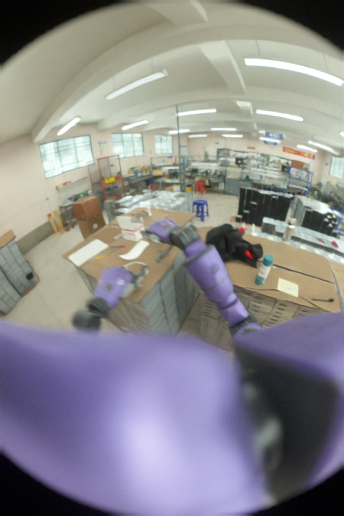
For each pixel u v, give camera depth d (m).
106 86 1.487
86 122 3.230
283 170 4.471
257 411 0.073
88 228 2.890
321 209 2.215
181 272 1.200
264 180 5.002
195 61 1.039
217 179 5.173
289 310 0.727
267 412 0.069
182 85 1.962
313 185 6.605
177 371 0.058
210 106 3.367
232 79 1.318
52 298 1.896
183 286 1.332
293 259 0.906
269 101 1.754
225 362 0.075
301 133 4.109
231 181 5.313
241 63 0.921
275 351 0.090
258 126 5.158
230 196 5.527
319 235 1.361
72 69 0.606
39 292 1.979
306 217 2.274
